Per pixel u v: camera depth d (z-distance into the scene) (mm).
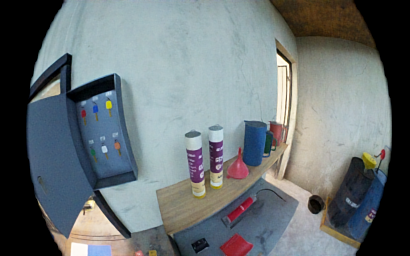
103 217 345
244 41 497
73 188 97
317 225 657
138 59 271
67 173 88
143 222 394
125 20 189
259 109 697
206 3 325
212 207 341
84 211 259
